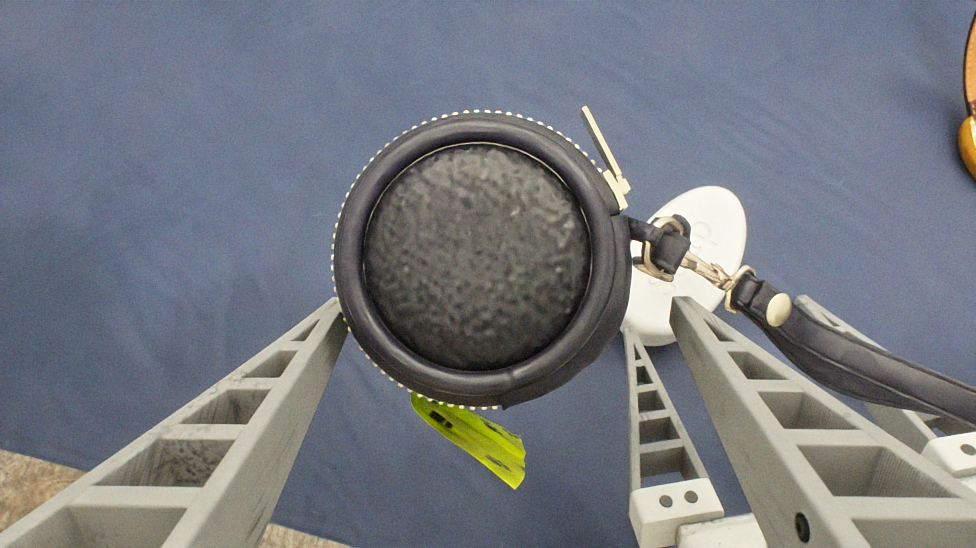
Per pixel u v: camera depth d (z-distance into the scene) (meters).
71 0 0.452
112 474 0.083
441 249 0.112
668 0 0.402
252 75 0.408
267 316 0.340
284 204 0.367
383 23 0.416
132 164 0.389
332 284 0.344
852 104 0.360
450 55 0.400
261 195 0.371
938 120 0.351
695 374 0.119
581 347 0.112
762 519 0.088
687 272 0.302
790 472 0.079
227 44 0.421
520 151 0.117
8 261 0.369
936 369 0.298
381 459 0.305
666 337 0.290
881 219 0.331
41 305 0.355
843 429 0.090
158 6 0.441
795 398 0.098
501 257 0.111
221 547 0.077
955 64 0.364
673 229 0.140
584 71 0.386
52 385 0.335
